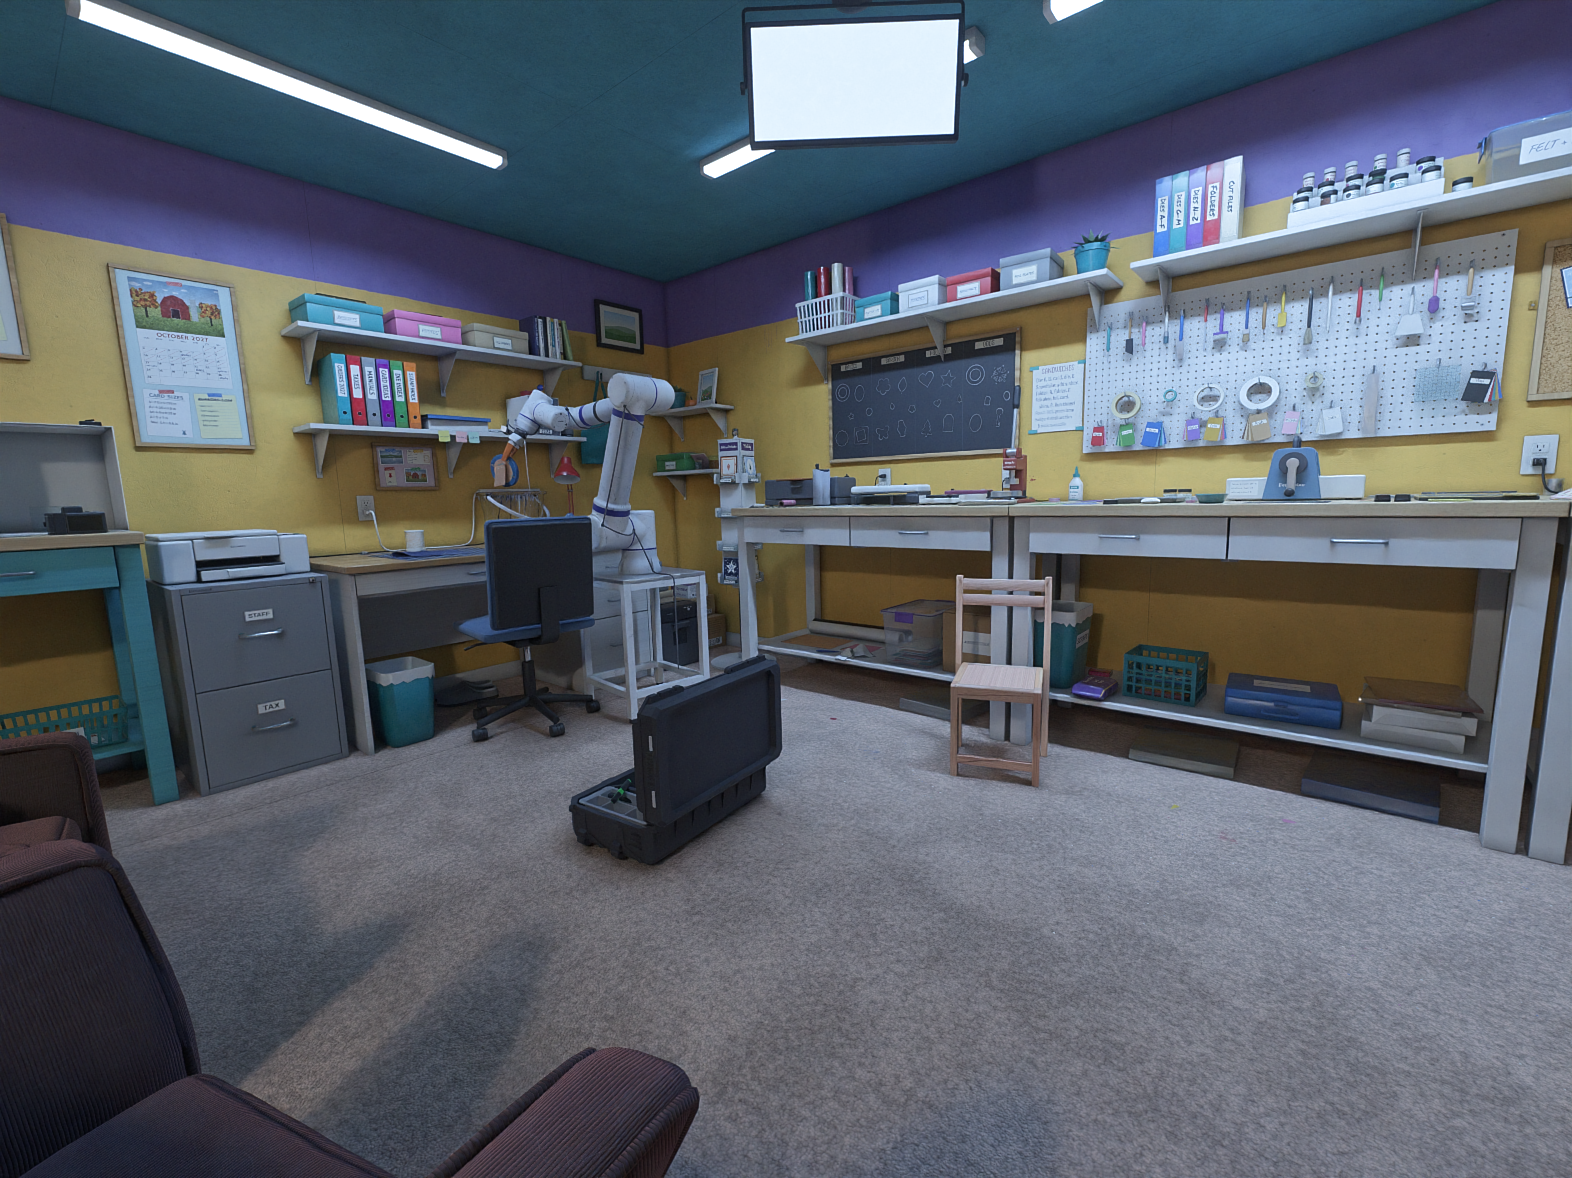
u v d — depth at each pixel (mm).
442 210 3175
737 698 1947
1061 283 2597
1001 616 2519
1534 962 1338
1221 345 2467
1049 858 1758
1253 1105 1048
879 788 2199
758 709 2038
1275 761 2325
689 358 4284
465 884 1712
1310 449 2062
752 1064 1148
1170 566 2684
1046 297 2784
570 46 2048
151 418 2534
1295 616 2445
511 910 1598
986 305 2881
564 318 3825
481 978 1373
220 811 2161
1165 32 2058
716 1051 1177
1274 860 1721
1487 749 1886
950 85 1879
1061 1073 1114
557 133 2534
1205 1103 1054
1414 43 2080
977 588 2444
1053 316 2852
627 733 2774
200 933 1543
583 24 1955
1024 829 1911
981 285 2810
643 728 1659
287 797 2252
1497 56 1976
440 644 3387
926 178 2982
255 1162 559
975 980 1330
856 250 3419
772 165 2826
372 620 3142
